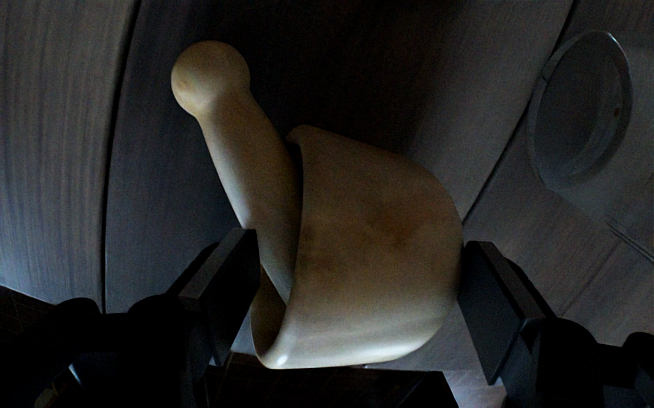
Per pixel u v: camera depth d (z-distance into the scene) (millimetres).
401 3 109
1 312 1063
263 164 94
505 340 59
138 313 55
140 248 143
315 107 125
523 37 119
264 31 108
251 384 1450
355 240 70
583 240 190
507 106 134
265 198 93
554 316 59
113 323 57
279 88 119
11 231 128
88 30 96
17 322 1100
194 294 63
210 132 95
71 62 100
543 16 115
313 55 115
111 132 119
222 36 107
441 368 233
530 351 51
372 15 110
